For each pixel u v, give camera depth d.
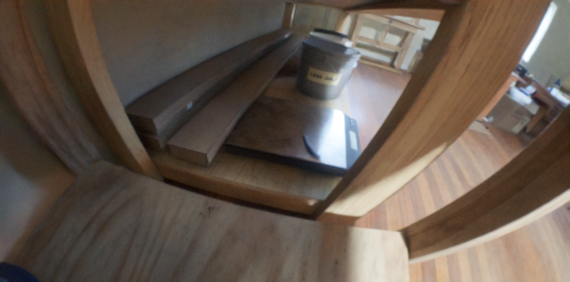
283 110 0.610
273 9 1.306
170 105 0.419
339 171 0.463
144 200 0.247
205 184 0.477
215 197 0.514
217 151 0.480
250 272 0.199
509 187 0.123
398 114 0.197
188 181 0.489
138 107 0.396
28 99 0.134
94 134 0.335
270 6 1.210
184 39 0.540
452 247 0.166
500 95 1.106
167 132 0.444
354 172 0.289
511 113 1.220
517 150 1.112
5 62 0.084
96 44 0.199
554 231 0.448
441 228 0.199
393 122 0.205
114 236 0.192
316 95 0.784
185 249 0.207
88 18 0.162
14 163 0.153
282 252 0.227
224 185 0.457
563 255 0.313
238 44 0.978
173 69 0.555
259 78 0.740
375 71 1.775
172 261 0.190
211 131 0.458
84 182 0.239
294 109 0.624
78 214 0.196
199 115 0.501
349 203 0.342
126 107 0.416
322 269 0.212
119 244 0.186
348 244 0.244
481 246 0.440
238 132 0.498
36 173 0.199
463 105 0.155
